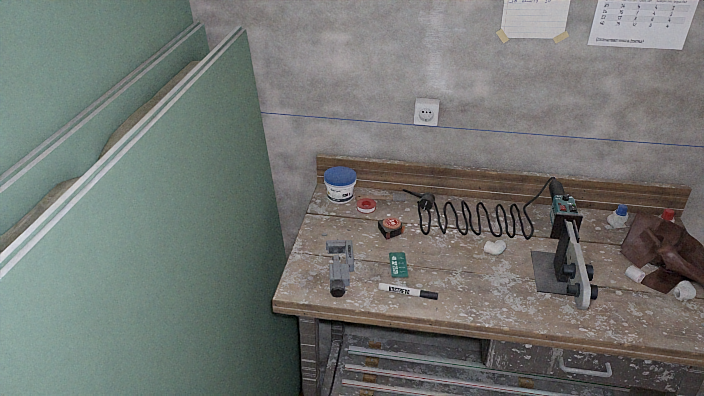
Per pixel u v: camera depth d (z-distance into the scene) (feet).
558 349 4.339
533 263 4.715
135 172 3.200
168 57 4.300
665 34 4.564
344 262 4.719
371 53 5.009
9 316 2.328
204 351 4.135
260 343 5.335
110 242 2.983
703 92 4.761
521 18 4.660
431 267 4.683
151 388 3.423
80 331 2.764
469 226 5.142
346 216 5.250
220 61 4.313
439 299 4.377
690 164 5.106
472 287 4.490
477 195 5.490
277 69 5.225
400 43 4.923
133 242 3.194
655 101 4.858
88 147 3.398
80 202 2.741
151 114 3.450
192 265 3.915
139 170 3.239
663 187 5.154
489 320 4.205
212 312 4.256
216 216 4.290
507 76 4.933
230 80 4.508
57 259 2.594
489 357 4.496
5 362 2.315
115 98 3.650
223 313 4.460
